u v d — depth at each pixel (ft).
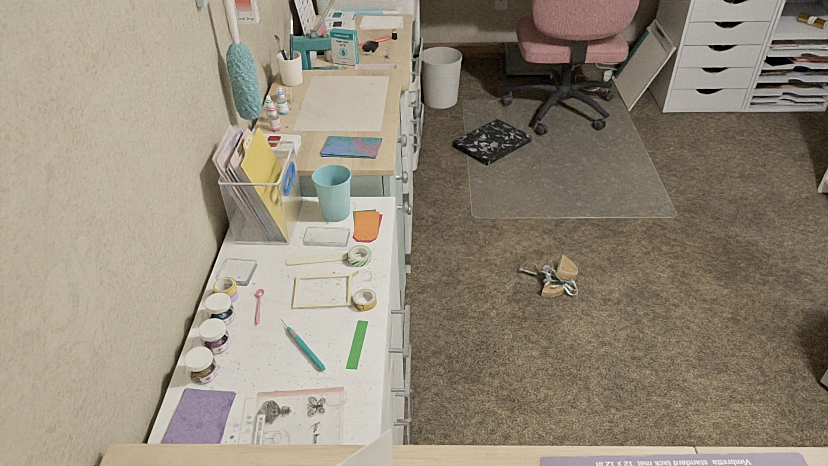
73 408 2.583
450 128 10.540
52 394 2.440
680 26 10.003
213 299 3.690
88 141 2.703
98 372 2.779
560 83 10.567
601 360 6.789
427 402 6.423
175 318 3.622
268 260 4.153
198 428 3.177
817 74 10.521
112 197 2.906
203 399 3.310
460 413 6.317
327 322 3.727
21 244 2.257
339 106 5.313
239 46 4.276
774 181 9.224
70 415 2.561
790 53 10.066
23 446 2.265
